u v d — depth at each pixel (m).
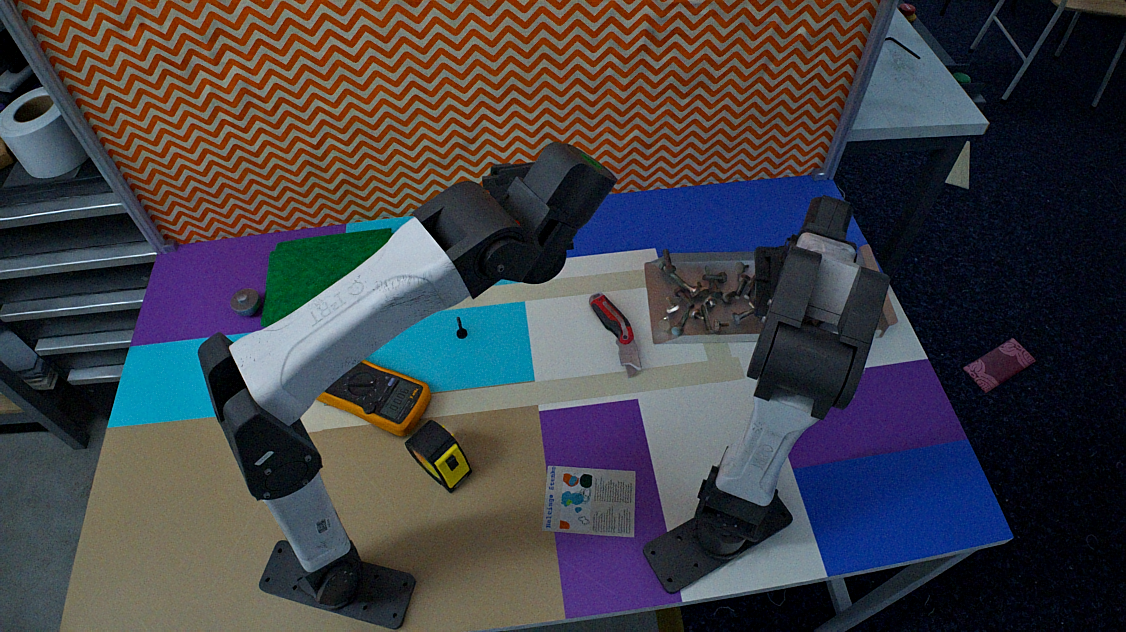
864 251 1.113
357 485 0.927
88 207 1.166
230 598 0.834
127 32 0.881
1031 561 1.568
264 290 1.146
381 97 1.031
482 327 1.085
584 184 0.561
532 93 1.061
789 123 1.172
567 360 1.043
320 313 0.506
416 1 0.913
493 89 1.046
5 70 1.426
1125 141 2.547
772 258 0.954
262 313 1.116
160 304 1.134
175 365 1.056
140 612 0.822
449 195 0.542
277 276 1.143
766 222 1.207
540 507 0.902
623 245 1.183
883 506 0.883
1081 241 2.212
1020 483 1.695
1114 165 2.455
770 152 1.223
